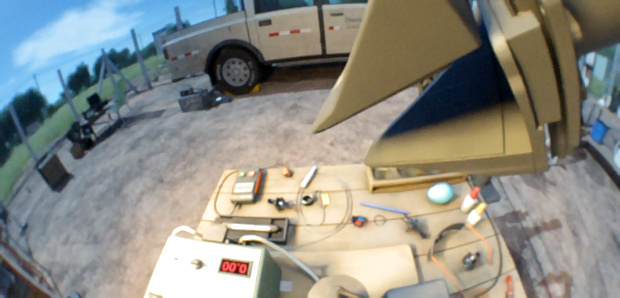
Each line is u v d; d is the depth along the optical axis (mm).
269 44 2699
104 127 3284
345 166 711
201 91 2885
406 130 91
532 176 1111
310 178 671
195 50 2705
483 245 379
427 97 88
